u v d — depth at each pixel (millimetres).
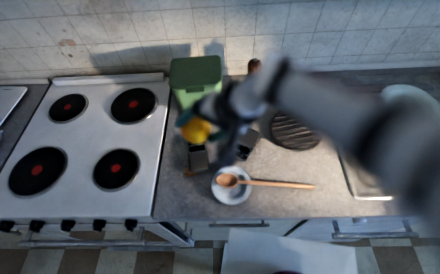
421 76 870
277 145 741
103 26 767
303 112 168
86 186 696
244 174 674
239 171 680
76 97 903
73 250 1442
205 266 1352
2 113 866
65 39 808
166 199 662
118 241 727
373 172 111
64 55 867
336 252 579
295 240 600
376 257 1328
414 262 1303
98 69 927
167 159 735
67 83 943
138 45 831
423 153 87
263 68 232
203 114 345
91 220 693
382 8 718
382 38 809
